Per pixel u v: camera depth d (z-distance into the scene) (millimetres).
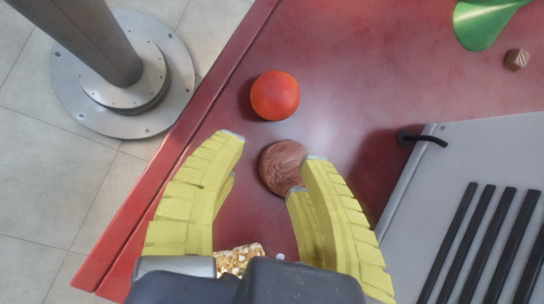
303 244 155
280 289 58
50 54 1012
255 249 295
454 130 327
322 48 332
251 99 283
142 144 1107
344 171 342
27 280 996
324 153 333
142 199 272
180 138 283
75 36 548
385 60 360
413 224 305
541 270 195
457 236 256
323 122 333
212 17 1188
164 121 1088
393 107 364
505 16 365
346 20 342
